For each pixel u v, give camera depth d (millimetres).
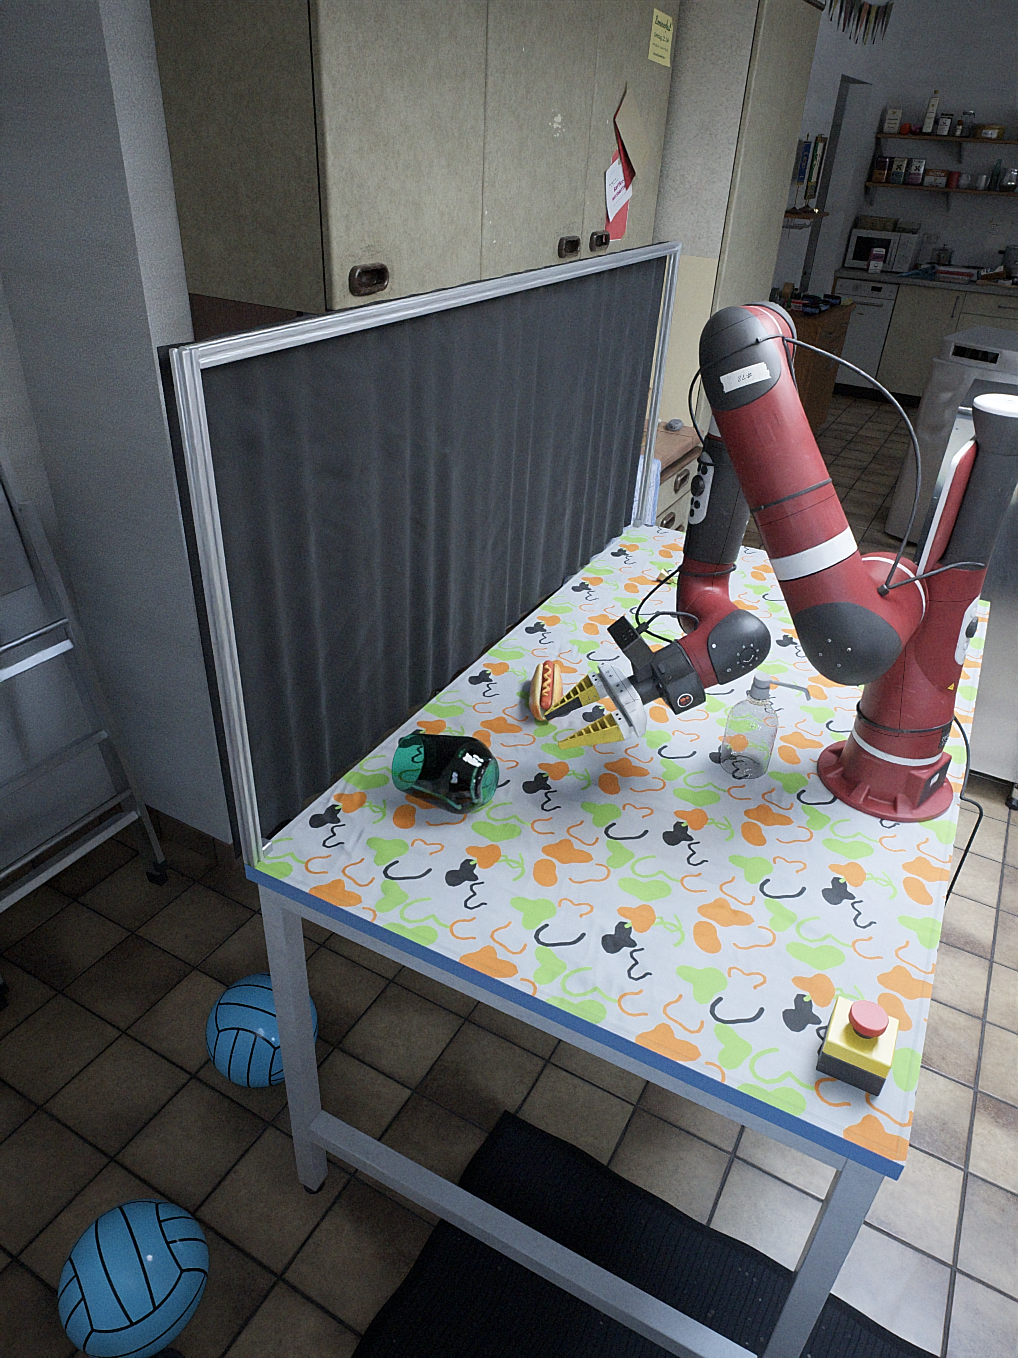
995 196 6540
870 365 6910
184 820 2367
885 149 6723
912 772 1368
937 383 4129
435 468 1413
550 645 1796
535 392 1663
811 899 1226
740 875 1260
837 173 6357
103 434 1843
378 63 1476
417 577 1457
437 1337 1464
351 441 1192
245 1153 1715
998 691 2580
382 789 1383
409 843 1282
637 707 1267
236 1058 1714
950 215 6720
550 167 2045
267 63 1414
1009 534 2386
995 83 6264
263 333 962
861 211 6930
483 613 1717
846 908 1215
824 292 6729
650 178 2536
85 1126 1743
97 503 1953
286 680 1213
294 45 1379
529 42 1831
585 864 1263
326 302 1562
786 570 1152
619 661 1755
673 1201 1675
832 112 5351
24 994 1993
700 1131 1796
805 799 1413
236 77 1451
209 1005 1992
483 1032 1968
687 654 1289
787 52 2548
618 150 2312
